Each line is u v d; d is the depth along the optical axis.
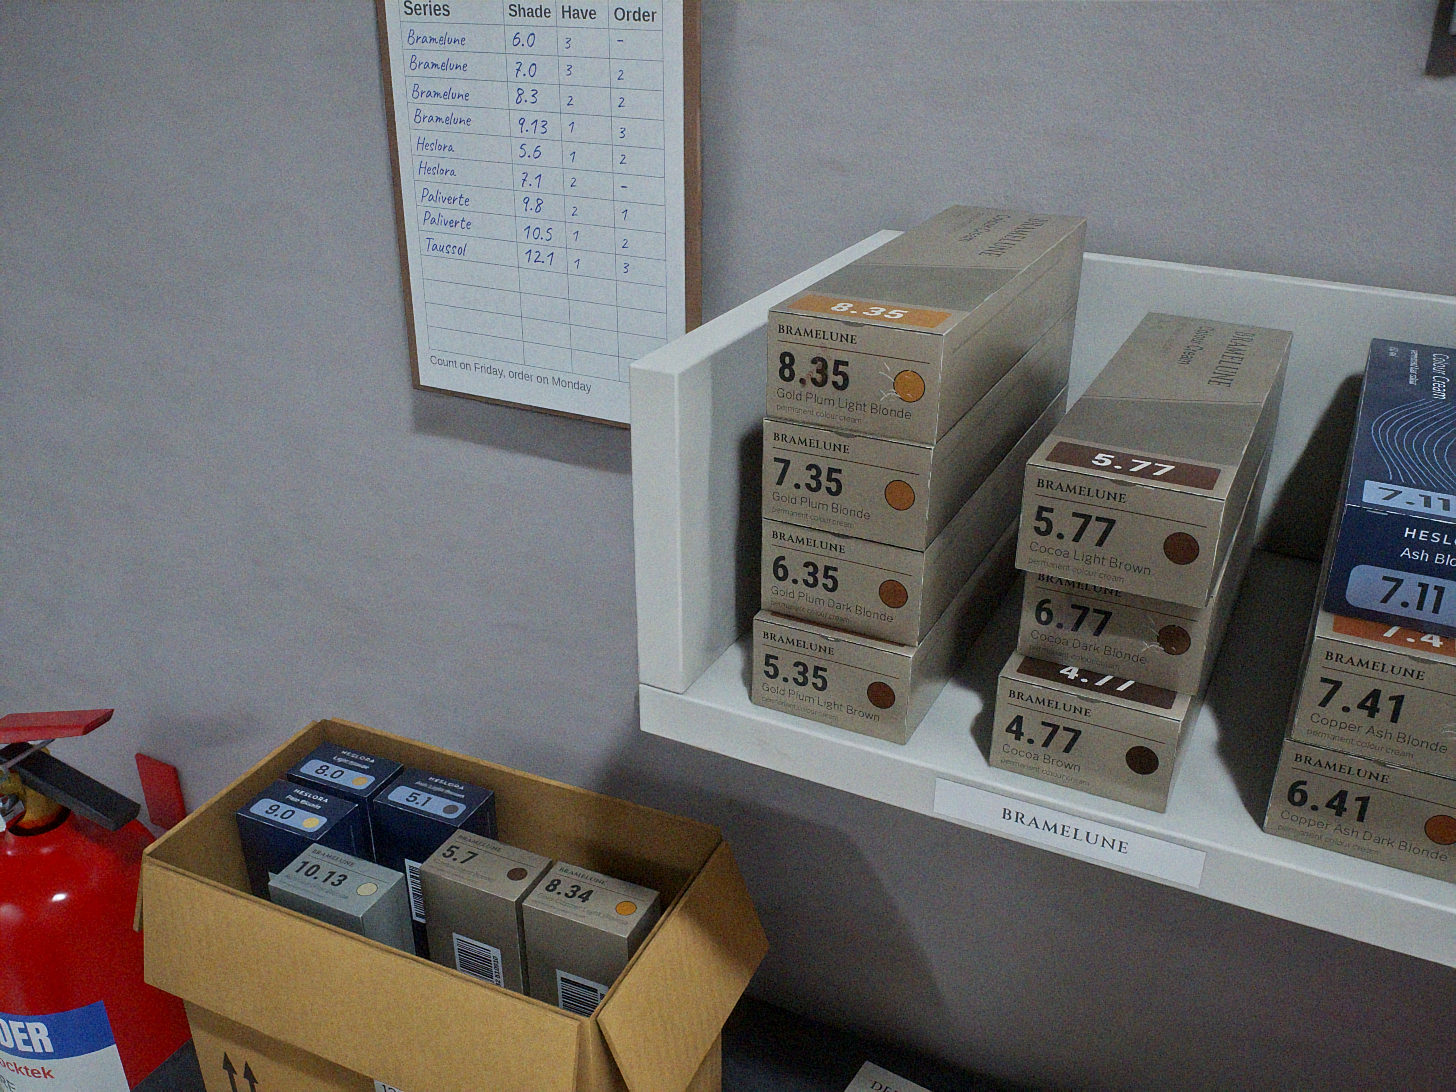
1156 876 0.350
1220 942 0.583
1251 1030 0.593
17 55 0.718
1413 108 0.424
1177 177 0.467
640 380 0.364
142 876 0.579
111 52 0.683
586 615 0.682
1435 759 0.313
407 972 0.510
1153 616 0.343
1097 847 0.355
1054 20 0.465
